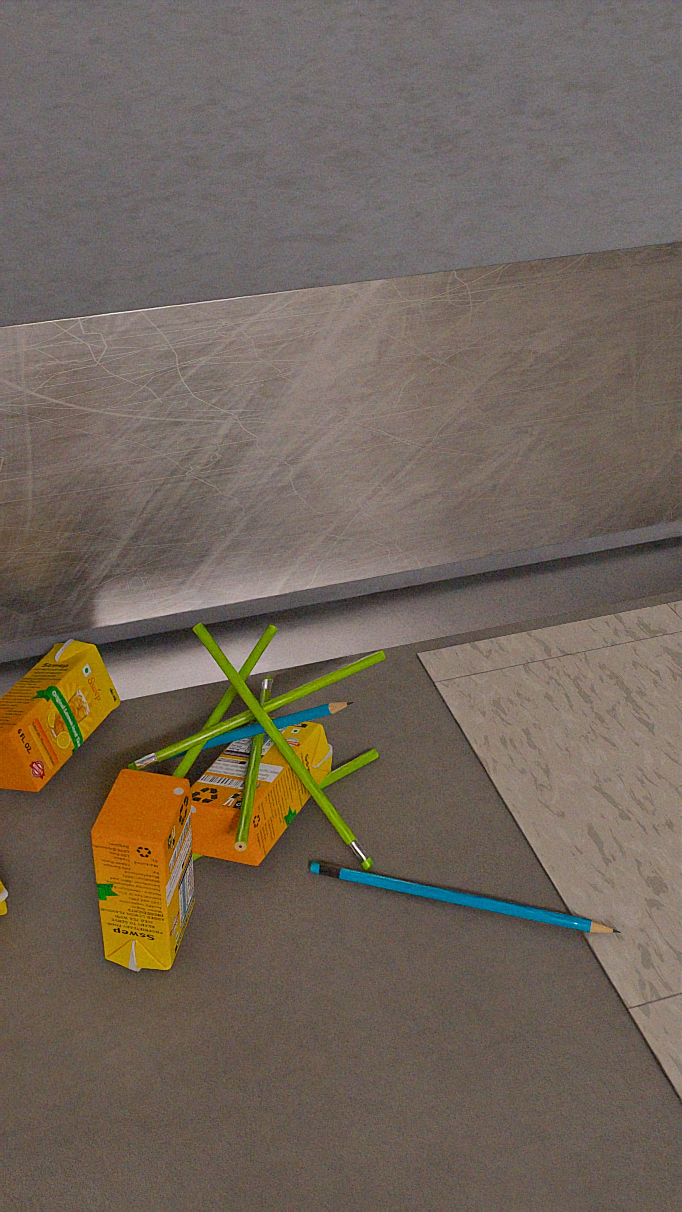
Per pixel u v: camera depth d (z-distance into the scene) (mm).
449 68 715
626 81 751
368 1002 606
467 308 809
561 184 778
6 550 813
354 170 734
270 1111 554
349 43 691
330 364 803
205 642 703
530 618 909
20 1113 559
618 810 717
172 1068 577
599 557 976
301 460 839
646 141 778
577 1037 582
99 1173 531
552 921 638
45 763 748
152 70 669
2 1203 521
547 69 733
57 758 759
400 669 858
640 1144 532
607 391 881
